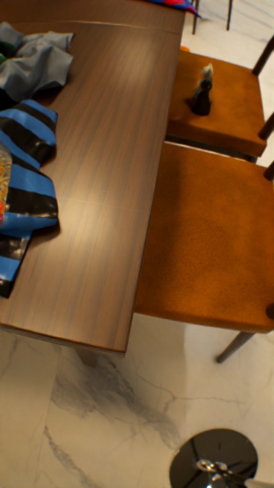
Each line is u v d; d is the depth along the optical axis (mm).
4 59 434
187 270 646
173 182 744
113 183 381
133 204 370
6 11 618
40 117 380
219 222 706
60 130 415
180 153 789
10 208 308
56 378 960
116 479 823
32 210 319
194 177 757
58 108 435
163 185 737
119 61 505
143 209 368
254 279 650
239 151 884
